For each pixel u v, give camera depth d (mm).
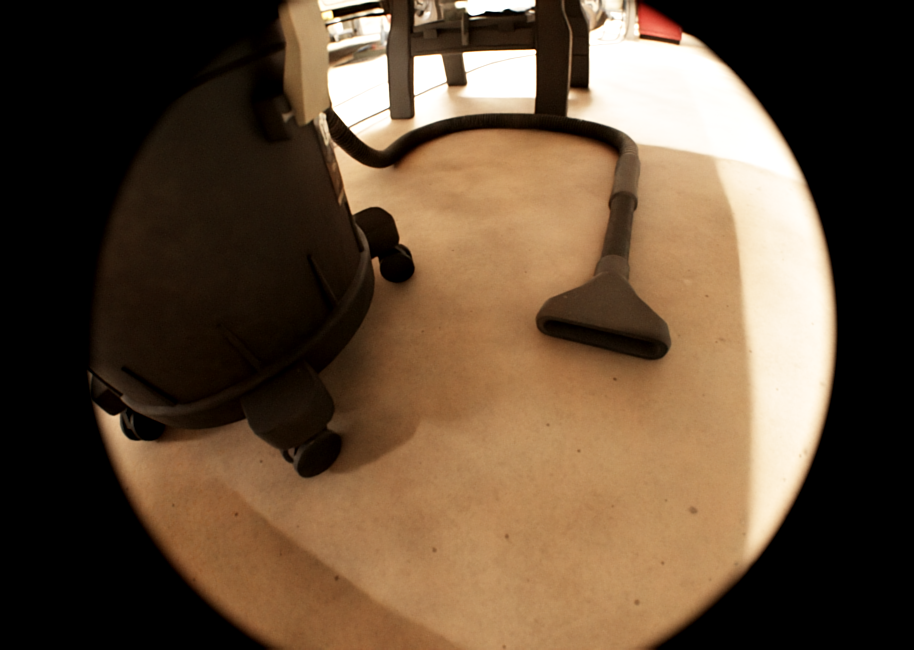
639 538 233
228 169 164
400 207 607
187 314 185
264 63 160
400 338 395
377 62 2072
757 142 685
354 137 547
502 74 1304
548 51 731
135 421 305
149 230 146
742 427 275
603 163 640
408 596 227
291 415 229
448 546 248
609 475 268
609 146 695
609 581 217
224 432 336
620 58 1427
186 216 157
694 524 232
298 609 224
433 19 2882
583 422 301
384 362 374
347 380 364
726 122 776
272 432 224
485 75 1321
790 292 369
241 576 241
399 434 315
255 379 245
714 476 252
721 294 381
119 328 165
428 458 297
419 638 207
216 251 179
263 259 206
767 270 399
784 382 294
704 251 436
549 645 196
